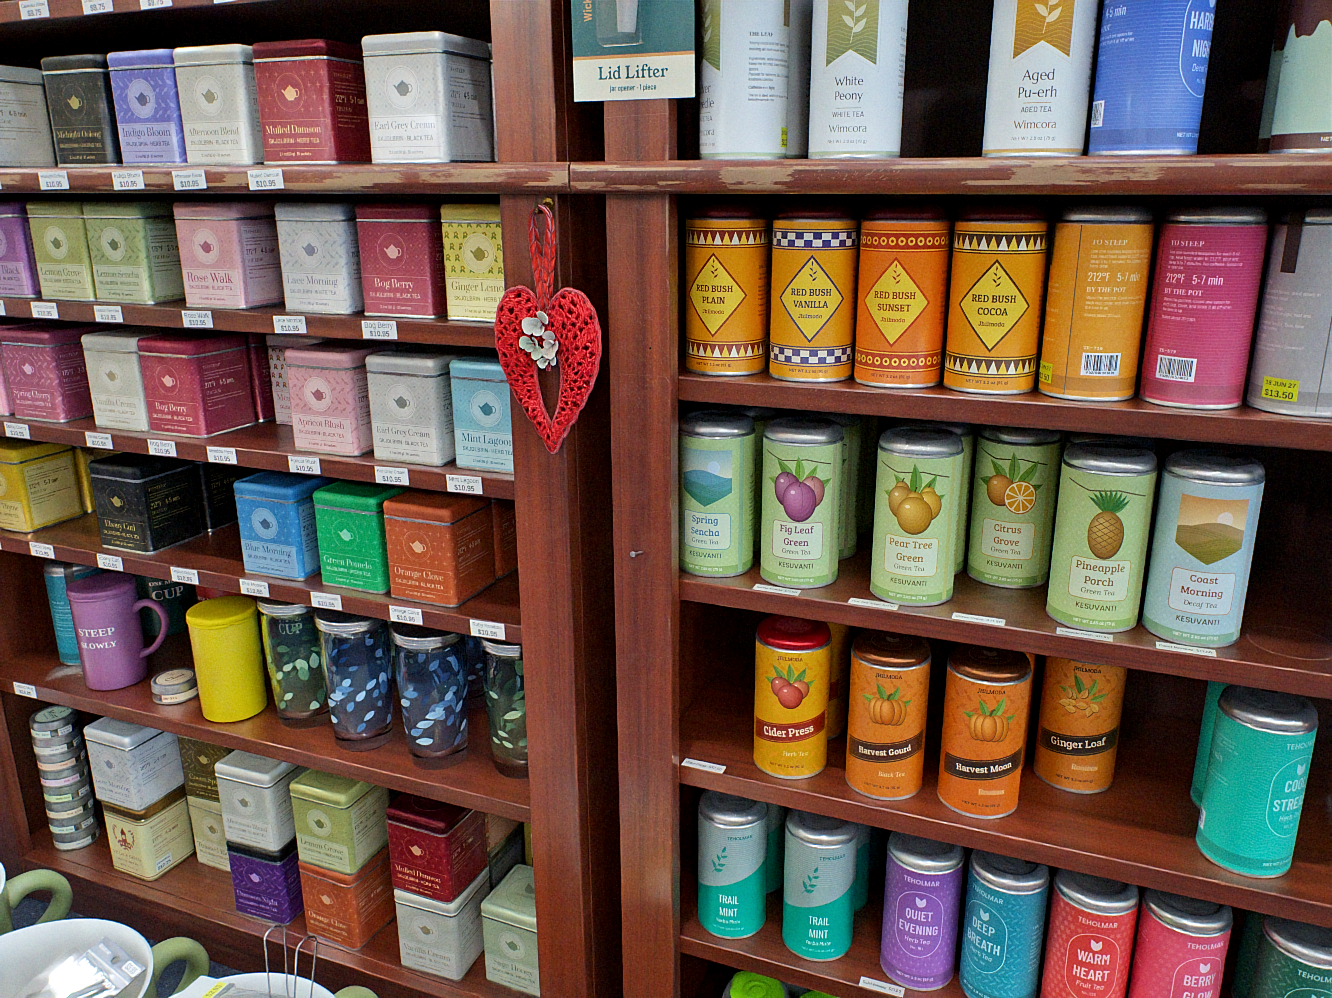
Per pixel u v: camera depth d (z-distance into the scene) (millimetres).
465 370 957
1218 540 751
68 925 1096
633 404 860
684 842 1114
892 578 853
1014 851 861
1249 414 717
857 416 929
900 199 1017
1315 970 806
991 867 903
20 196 1329
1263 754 779
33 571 1400
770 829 1060
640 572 901
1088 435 842
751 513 919
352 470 1020
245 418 1158
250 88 936
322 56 891
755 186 754
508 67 822
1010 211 748
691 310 865
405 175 860
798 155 851
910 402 794
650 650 918
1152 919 862
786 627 930
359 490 1073
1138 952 885
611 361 857
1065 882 885
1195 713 1042
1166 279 729
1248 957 915
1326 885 798
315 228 977
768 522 890
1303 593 876
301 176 900
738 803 999
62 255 1108
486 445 971
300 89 906
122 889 1324
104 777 1311
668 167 774
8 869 1405
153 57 955
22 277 1139
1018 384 785
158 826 1335
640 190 790
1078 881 885
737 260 837
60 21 1025
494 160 949
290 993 1020
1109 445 808
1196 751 986
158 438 1112
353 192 890
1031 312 773
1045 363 780
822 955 984
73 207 1083
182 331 1158
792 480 864
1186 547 763
